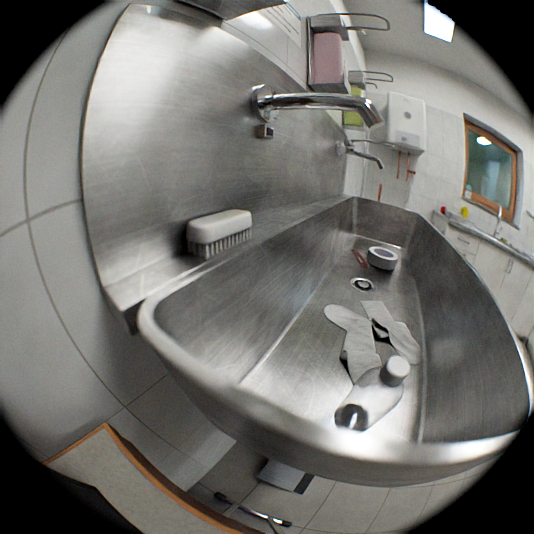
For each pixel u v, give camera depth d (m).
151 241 0.181
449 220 1.124
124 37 0.051
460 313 0.229
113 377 0.164
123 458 0.085
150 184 0.160
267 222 0.343
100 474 0.051
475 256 1.063
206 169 0.214
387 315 0.422
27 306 0.073
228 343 0.234
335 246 0.674
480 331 0.151
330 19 0.210
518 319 0.729
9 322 0.051
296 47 0.268
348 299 0.487
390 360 0.161
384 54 1.062
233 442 0.624
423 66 0.871
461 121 0.970
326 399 0.248
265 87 0.228
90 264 0.133
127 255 0.160
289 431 0.065
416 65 0.921
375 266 0.657
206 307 0.193
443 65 0.645
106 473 0.057
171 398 0.261
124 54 0.067
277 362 0.317
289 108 0.237
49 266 0.094
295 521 0.251
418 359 0.290
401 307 0.452
